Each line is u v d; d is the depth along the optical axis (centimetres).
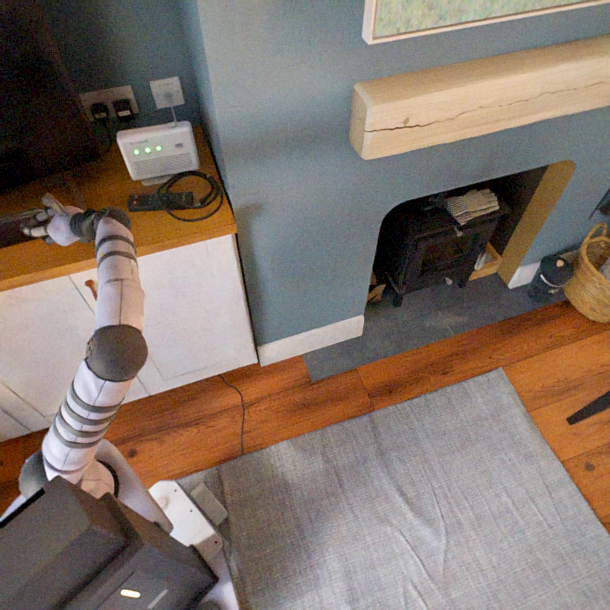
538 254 213.2
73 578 66.7
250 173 120.6
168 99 135.6
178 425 186.6
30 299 122.5
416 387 196.7
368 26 97.3
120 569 73.4
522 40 117.1
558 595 153.2
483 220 184.9
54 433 82.8
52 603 66.4
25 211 112.3
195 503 149.2
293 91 106.5
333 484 173.2
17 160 115.7
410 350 207.1
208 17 88.2
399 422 187.1
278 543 161.7
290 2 91.2
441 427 186.1
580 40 122.7
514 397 193.5
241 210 129.6
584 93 125.4
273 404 191.9
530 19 113.1
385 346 207.5
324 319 192.8
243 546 160.6
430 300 222.4
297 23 94.8
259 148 115.5
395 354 205.3
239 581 154.7
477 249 196.2
